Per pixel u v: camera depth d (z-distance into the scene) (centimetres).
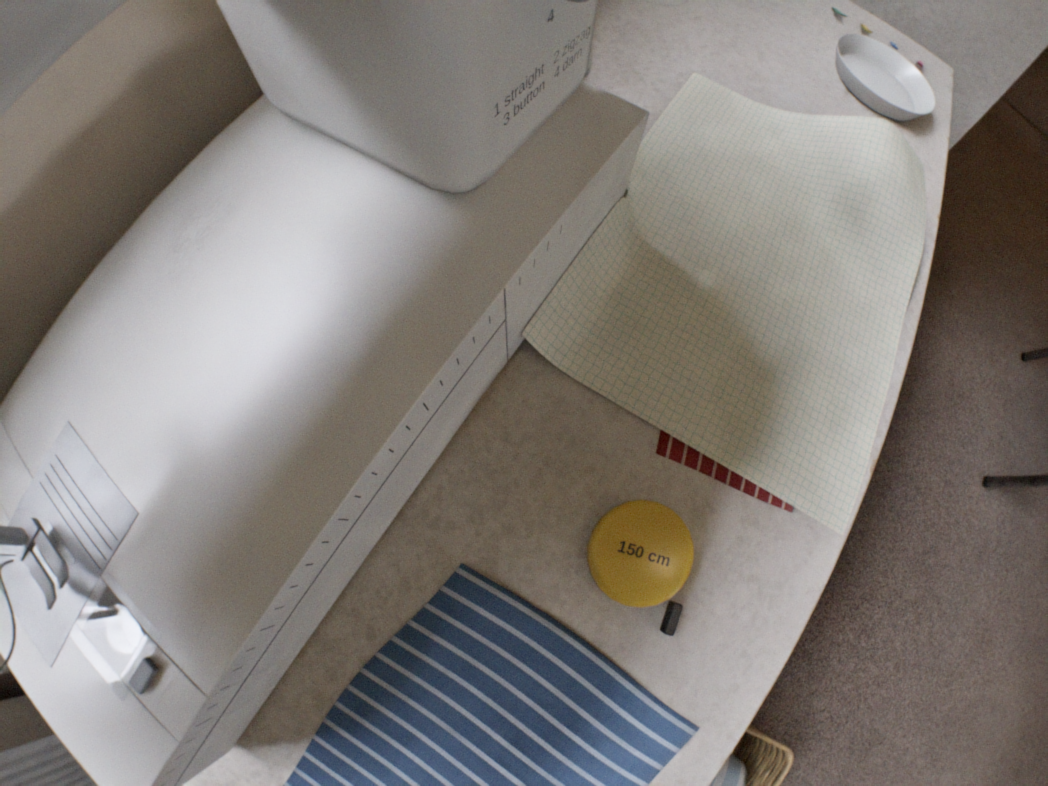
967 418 102.5
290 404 15.9
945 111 34.4
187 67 26.8
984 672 81.9
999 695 79.4
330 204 18.4
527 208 18.4
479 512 23.2
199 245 17.9
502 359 23.7
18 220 21.6
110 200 27.6
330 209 18.4
